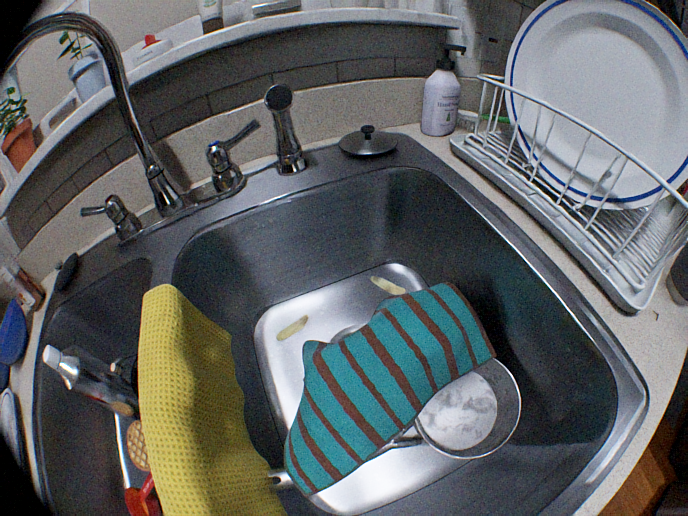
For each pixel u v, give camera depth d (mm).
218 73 241
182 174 308
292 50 275
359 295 435
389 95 403
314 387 228
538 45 205
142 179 262
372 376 238
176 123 258
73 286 166
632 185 175
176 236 246
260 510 124
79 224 201
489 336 324
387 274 467
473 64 430
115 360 256
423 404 258
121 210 210
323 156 365
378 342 260
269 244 329
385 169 347
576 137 229
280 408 295
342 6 239
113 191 232
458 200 309
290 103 235
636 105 144
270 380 321
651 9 60
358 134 386
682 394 667
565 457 133
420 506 183
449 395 320
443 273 394
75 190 174
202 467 105
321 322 398
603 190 210
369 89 378
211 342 232
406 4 289
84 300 175
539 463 152
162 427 101
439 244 380
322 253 391
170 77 198
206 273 277
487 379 327
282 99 229
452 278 374
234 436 177
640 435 105
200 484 90
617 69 143
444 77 348
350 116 402
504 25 366
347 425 210
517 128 265
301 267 388
